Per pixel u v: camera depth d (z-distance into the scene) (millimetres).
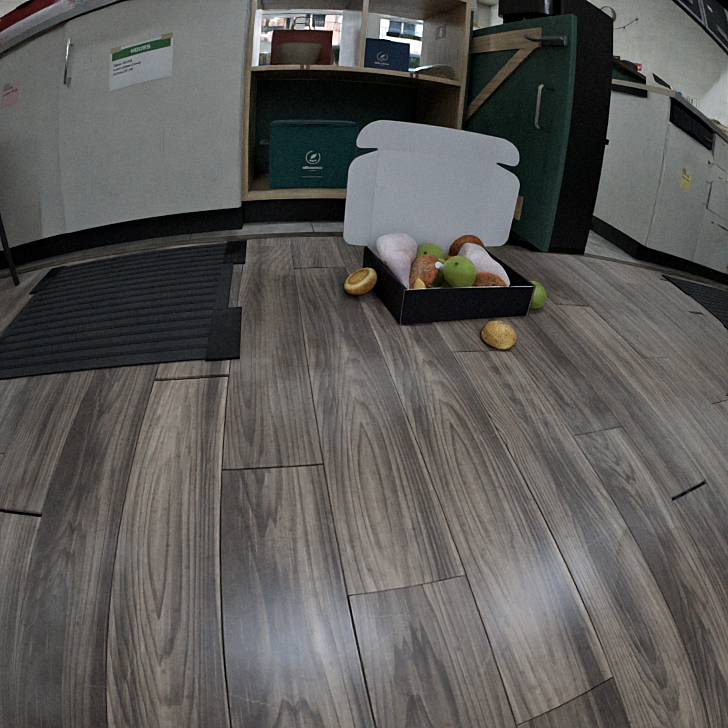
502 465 544
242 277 966
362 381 672
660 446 578
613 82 1315
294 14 4217
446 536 452
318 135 1223
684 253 1509
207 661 311
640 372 765
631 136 1354
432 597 389
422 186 885
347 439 569
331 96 1441
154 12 687
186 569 391
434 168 860
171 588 369
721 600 319
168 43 776
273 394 633
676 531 433
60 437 514
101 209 1049
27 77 667
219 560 408
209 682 293
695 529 429
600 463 548
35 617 290
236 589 381
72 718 212
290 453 542
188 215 1203
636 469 537
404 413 618
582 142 1095
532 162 908
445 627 360
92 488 454
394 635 353
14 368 626
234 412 596
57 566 353
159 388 625
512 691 294
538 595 384
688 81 1714
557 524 463
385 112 1519
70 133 857
